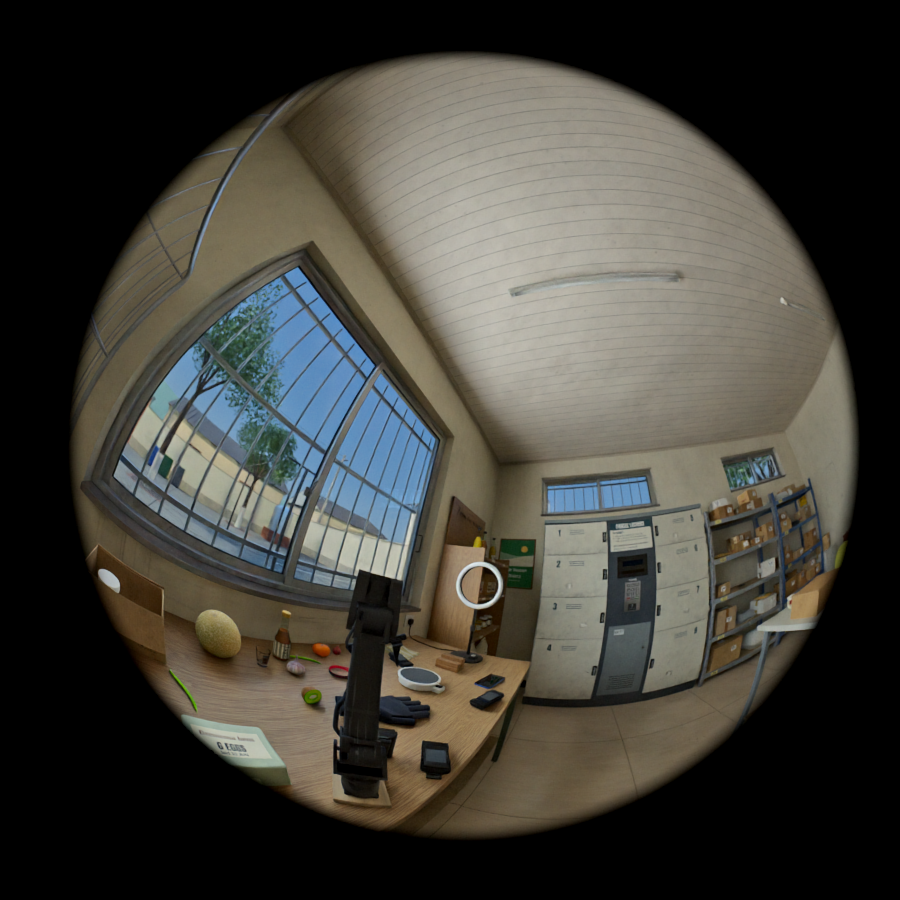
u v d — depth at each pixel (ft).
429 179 2.132
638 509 6.656
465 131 1.135
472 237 3.206
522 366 5.823
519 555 7.724
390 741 0.434
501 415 7.665
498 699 1.355
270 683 0.631
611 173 1.273
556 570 5.676
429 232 3.169
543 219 2.616
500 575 3.530
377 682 0.640
